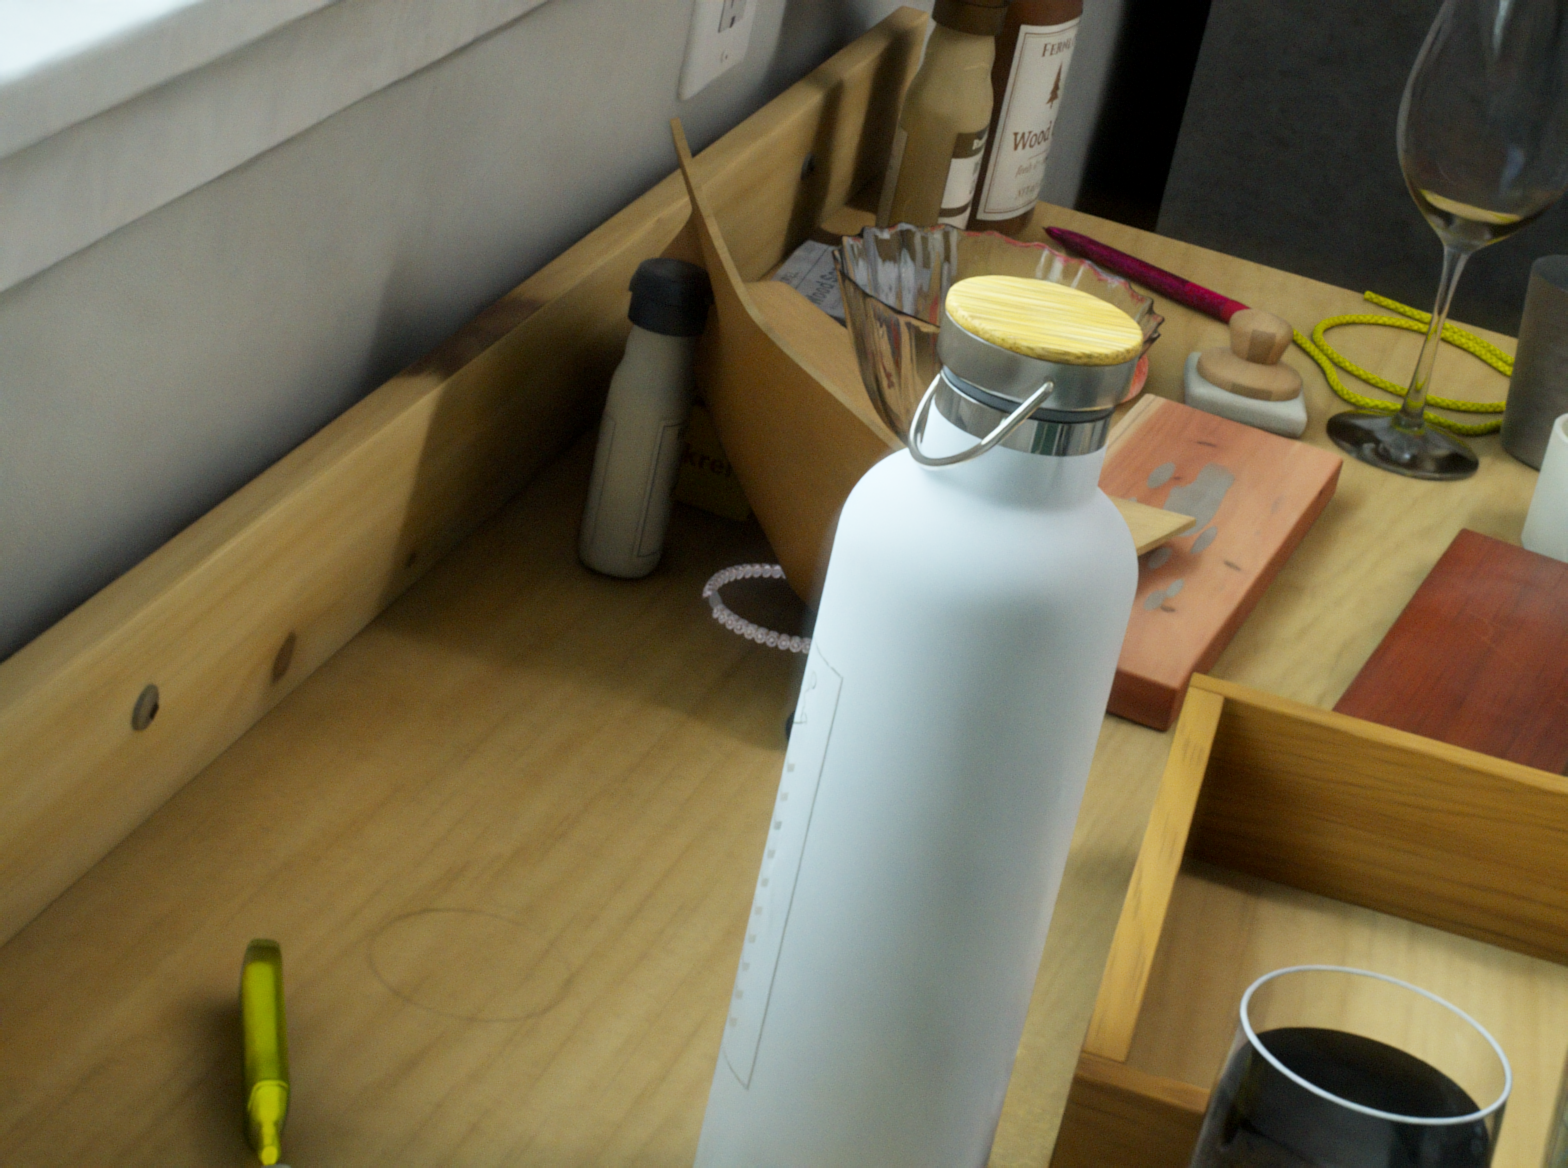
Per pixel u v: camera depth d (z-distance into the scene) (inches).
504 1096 36.62
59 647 37.10
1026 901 32.97
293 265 43.09
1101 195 109.59
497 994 38.45
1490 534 58.26
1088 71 99.87
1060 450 31.74
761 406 46.58
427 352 47.26
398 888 40.11
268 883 39.60
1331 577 54.99
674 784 43.89
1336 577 55.03
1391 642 51.22
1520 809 43.08
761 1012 33.60
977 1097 33.68
